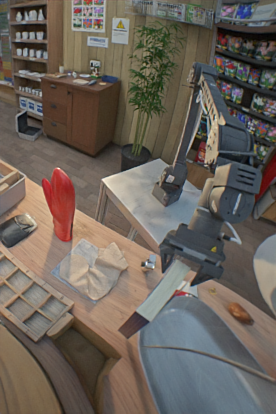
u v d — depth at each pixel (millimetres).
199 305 365
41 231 731
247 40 1284
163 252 290
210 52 1636
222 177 218
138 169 1018
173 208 794
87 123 2398
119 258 616
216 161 251
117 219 1827
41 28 2846
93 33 2406
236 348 317
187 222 725
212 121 353
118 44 2270
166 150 2432
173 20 1739
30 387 205
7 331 258
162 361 315
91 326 435
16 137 3045
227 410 295
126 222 1793
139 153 2245
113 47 2327
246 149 243
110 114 2506
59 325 421
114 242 688
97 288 538
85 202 2010
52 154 2692
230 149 257
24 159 2595
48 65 2701
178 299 386
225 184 202
